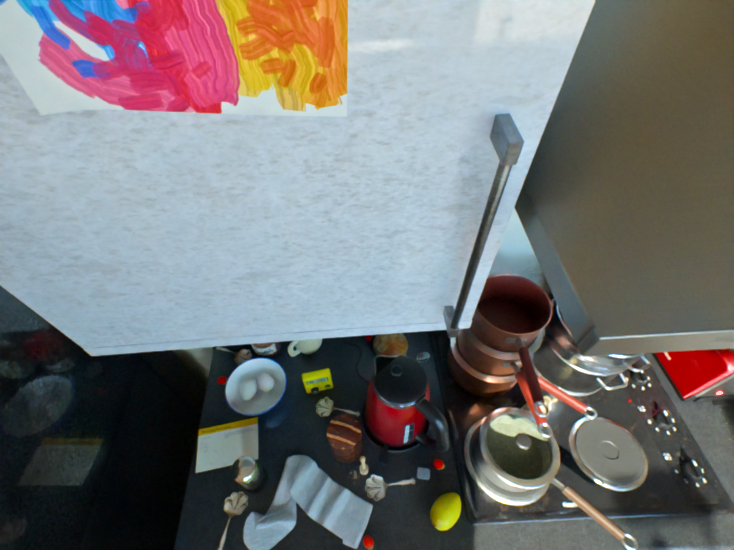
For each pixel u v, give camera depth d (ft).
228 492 3.061
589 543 2.836
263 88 1.019
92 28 0.904
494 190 1.183
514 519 2.886
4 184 1.214
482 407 3.386
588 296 1.145
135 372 3.141
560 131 1.421
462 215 1.432
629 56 1.300
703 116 1.072
